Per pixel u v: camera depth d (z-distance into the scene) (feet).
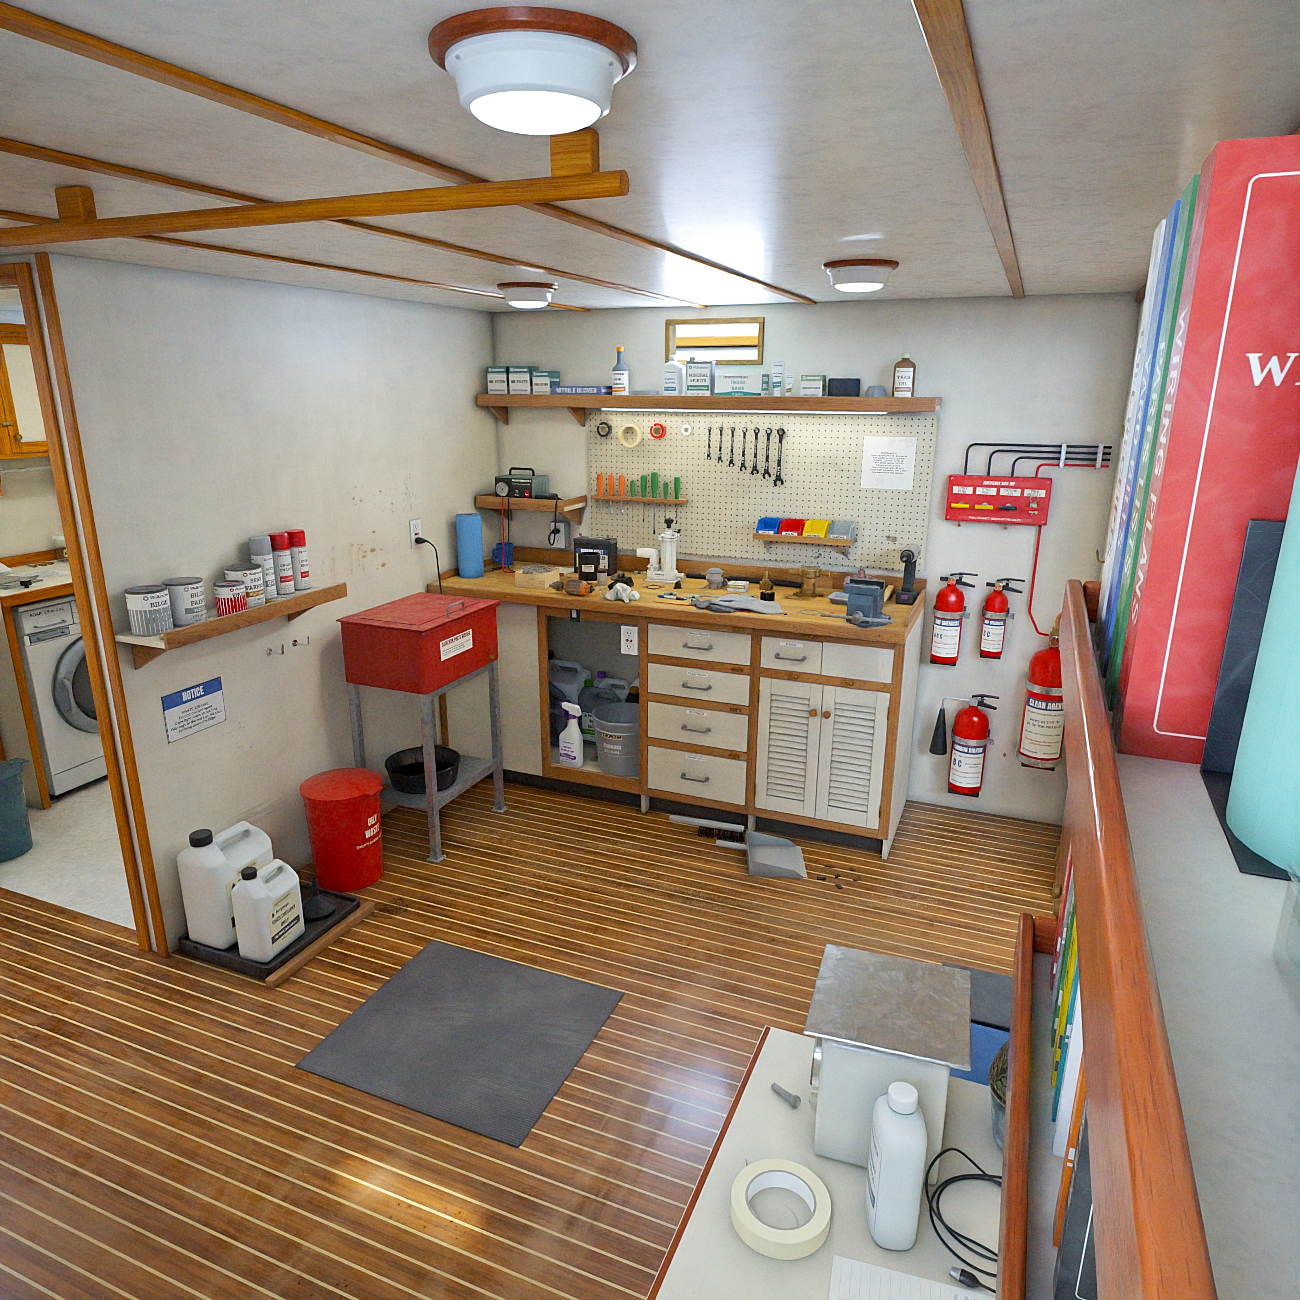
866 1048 3.591
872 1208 3.344
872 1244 3.365
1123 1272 0.607
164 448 8.590
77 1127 7.142
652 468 12.928
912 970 3.922
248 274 8.810
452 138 3.917
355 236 6.525
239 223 4.531
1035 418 10.930
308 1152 6.915
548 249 7.126
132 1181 6.660
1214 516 1.457
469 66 2.722
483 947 9.439
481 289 10.141
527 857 11.238
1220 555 1.468
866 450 11.715
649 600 11.679
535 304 9.624
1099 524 10.964
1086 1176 1.631
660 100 3.386
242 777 9.948
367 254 7.429
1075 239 6.568
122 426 8.170
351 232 6.353
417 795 11.322
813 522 12.202
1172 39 2.777
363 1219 6.362
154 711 8.820
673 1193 6.573
